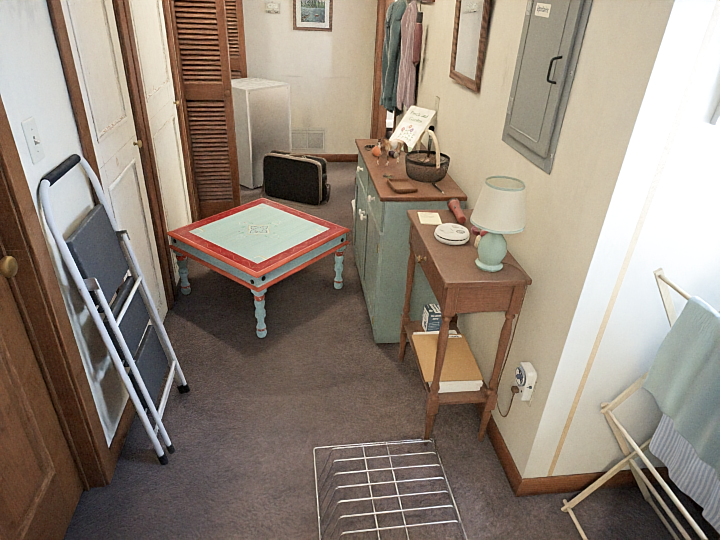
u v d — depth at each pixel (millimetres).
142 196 2293
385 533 1674
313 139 5074
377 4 4377
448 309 1658
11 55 1245
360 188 2862
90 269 1522
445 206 2225
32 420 1430
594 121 1312
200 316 2703
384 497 1632
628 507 1805
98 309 1560
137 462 1871
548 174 1555
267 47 4594
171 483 1800
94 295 1533
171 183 2875
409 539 1653
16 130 1260
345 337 2603
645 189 1248
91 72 1757
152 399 1828
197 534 1639
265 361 2407
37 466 1452
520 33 1721
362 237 2826
